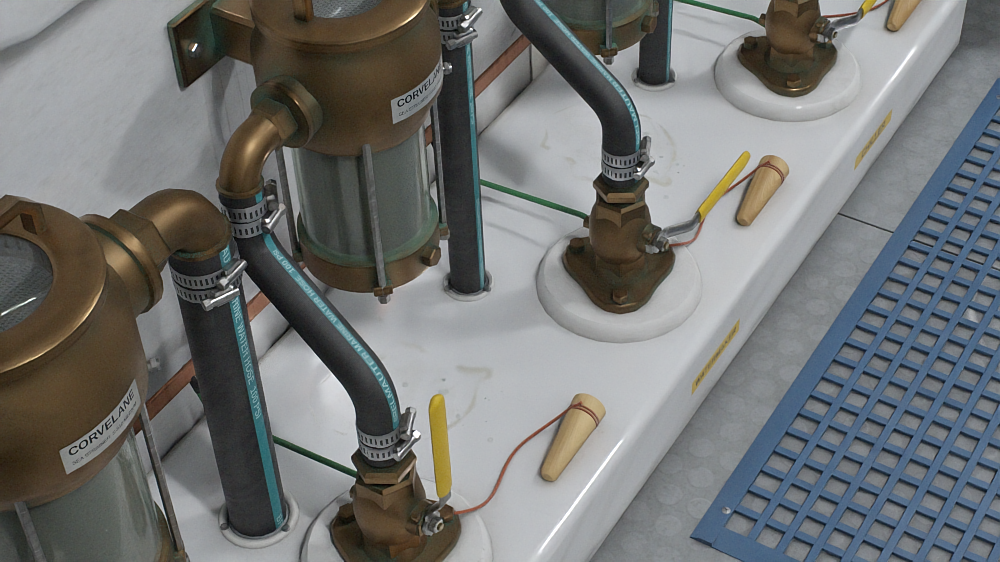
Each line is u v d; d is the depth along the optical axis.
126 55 1.251
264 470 1.354
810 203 1.697
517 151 1.758
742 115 1.787
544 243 1.653
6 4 1.080
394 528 1.312
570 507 1.417
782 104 1.772
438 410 1.209
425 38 1.251
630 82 1.836
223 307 1.222
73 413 1.003
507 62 1.751
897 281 1.737
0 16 1.082
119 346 1.027
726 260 1.626
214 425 1.312
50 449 1.006
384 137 1.264
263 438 1.333
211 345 1.244
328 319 1.237
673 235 1.556
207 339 1.239
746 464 1.566
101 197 1.284
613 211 1.516
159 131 1.317
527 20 1.469
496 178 1.727
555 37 1.463
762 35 1.862
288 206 1.370
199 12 1.295
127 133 1.284
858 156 1.792
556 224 1.673
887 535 1.506
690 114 1.791
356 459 1.292
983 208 1.816
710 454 1.581
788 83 1.776
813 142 1.750
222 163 1.208
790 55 1.783
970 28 2.052
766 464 1.570
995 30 2.047
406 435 1.259
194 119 1.351
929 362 1.649
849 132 1.761
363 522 1.317
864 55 1.855
